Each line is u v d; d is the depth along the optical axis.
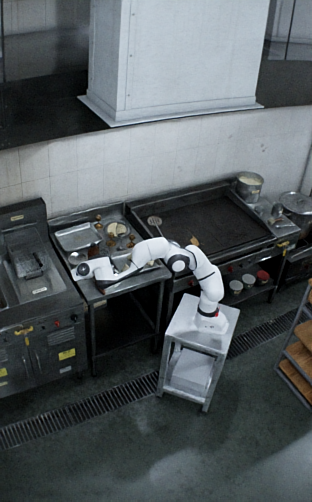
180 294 3.585
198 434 2.899
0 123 1.577
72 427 2.867
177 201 3.471
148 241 2.311
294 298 4.039
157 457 2.740
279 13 2.378
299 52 2.307
